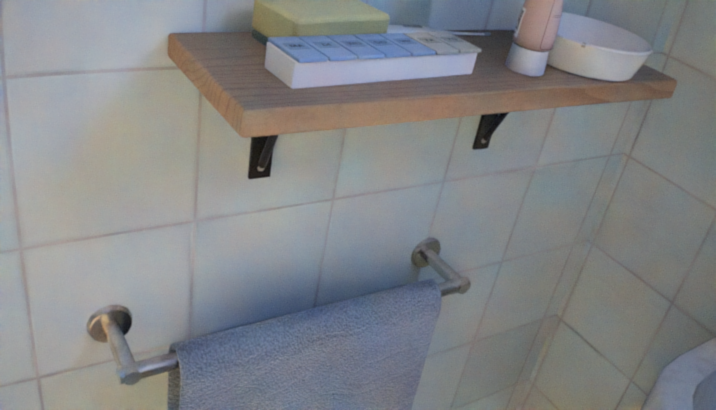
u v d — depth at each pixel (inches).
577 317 41.42
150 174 22.29
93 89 19.77
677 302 35.22
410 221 30.51
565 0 28.06
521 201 34.20
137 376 22.63
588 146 34.68
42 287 22.42
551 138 32.66
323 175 26.27
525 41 21.51
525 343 42.81
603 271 39.20
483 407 44.60
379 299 27.51
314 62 17.57
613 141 35.66
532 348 43.70
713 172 32.36
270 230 26.37
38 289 22.38
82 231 22.10
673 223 34.78
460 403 42.58
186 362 23.19
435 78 20.27
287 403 27.11
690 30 32.14
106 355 25.45
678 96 33.38
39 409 25.12
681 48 32.76
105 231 22.56
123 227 22.84
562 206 36.44
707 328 33.82
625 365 38.78
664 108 34.20
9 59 18.02
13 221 20.62
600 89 22.74
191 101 21.64
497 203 33.22
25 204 20.54
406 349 29.58
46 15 17.93
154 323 25.84
